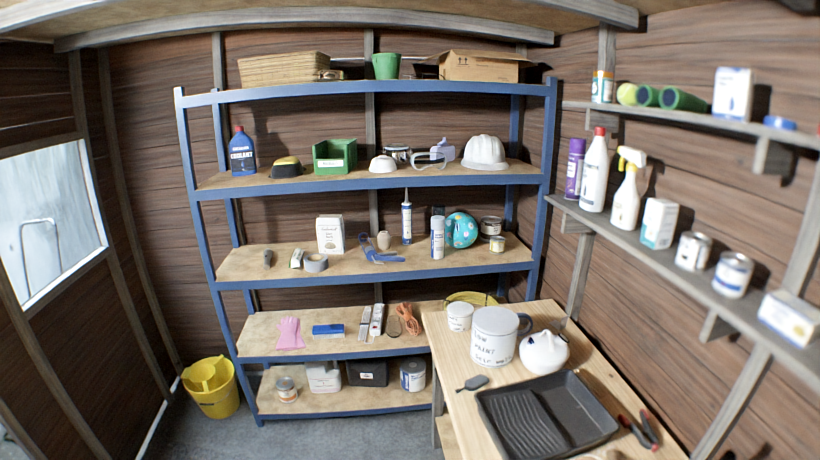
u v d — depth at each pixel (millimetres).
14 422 716
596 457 795
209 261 1415
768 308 474
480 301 2083
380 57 1375
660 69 862
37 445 813
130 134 1538
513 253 1749
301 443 1741
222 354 2125
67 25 837
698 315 809
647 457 770
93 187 1345
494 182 1492
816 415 436
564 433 885
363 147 1803
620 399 984
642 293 1043
